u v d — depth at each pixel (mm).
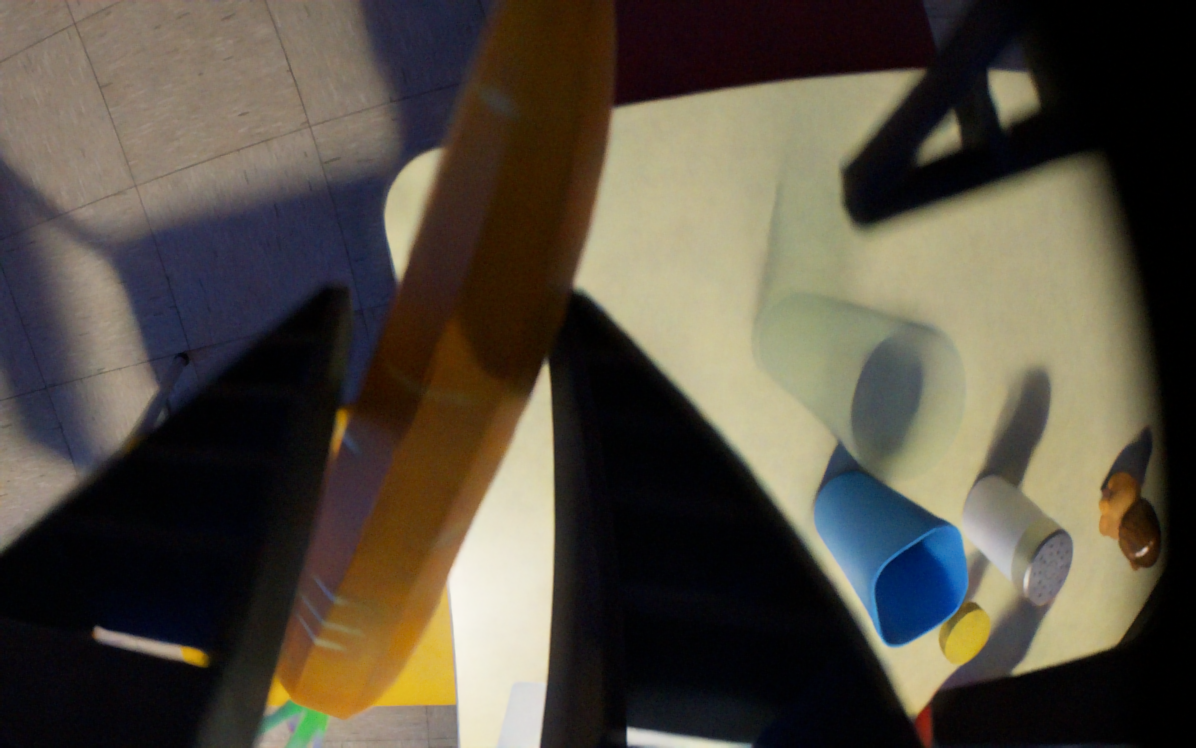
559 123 53
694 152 238
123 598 81
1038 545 130
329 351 84
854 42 252
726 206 240
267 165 968
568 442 67
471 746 451
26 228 1202
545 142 55
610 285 292
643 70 379
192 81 957
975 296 160
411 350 80
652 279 278
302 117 910
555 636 62
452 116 808
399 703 756
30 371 1335
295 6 834
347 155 906
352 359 1043
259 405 83
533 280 64
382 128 864
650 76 378
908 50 217
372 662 114
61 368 1301
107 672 59
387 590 102
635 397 67
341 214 951
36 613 81
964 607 198
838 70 274
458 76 777
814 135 194
